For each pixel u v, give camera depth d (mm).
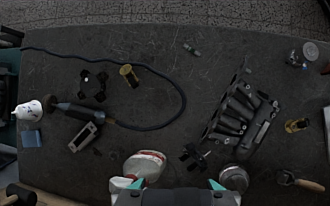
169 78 654
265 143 621
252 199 629
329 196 581
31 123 755
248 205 632
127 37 684
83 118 656
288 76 604
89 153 715
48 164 747
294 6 1379
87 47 708
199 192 122
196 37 648
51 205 657
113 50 692
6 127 1033
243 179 548
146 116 679
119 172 699
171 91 665
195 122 655
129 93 686
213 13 1487
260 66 619
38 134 737
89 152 715
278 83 610
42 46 740
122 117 692
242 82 574
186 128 660
